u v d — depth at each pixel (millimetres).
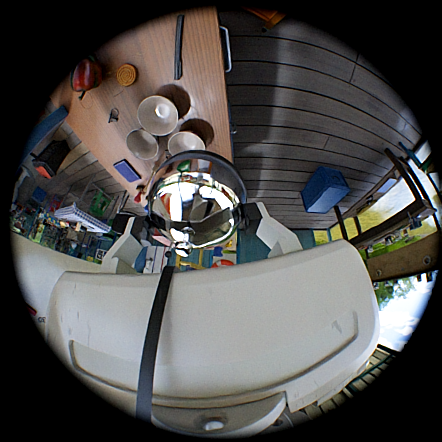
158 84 165
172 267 52
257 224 86
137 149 291
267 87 623
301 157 1181
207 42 96
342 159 1058
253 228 89
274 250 75
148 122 224
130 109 203
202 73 156
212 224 78
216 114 247
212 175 73
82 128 196
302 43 254
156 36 66
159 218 77
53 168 655
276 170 1409
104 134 245
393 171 694
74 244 3226
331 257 54
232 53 415
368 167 1015
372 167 988
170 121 245
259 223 86
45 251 131
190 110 235
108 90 137
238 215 88
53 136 555
